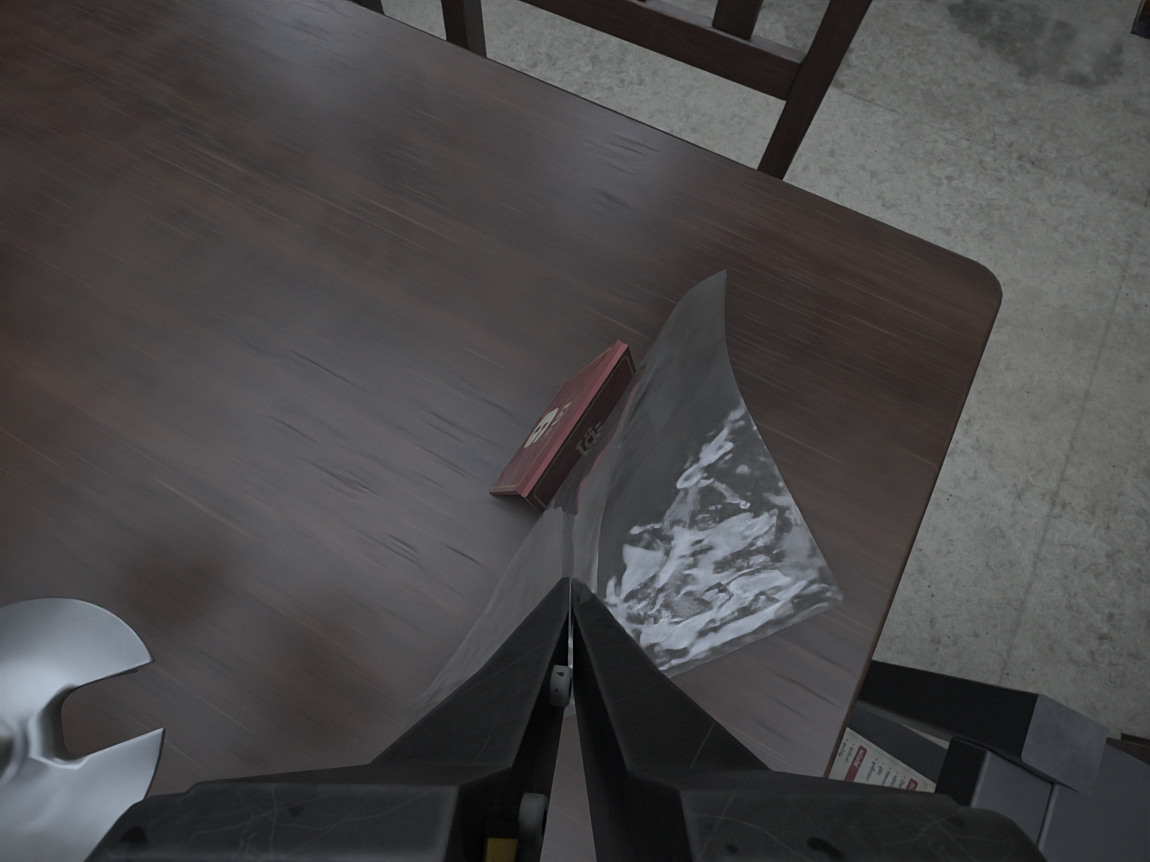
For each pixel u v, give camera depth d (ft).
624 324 0.876
